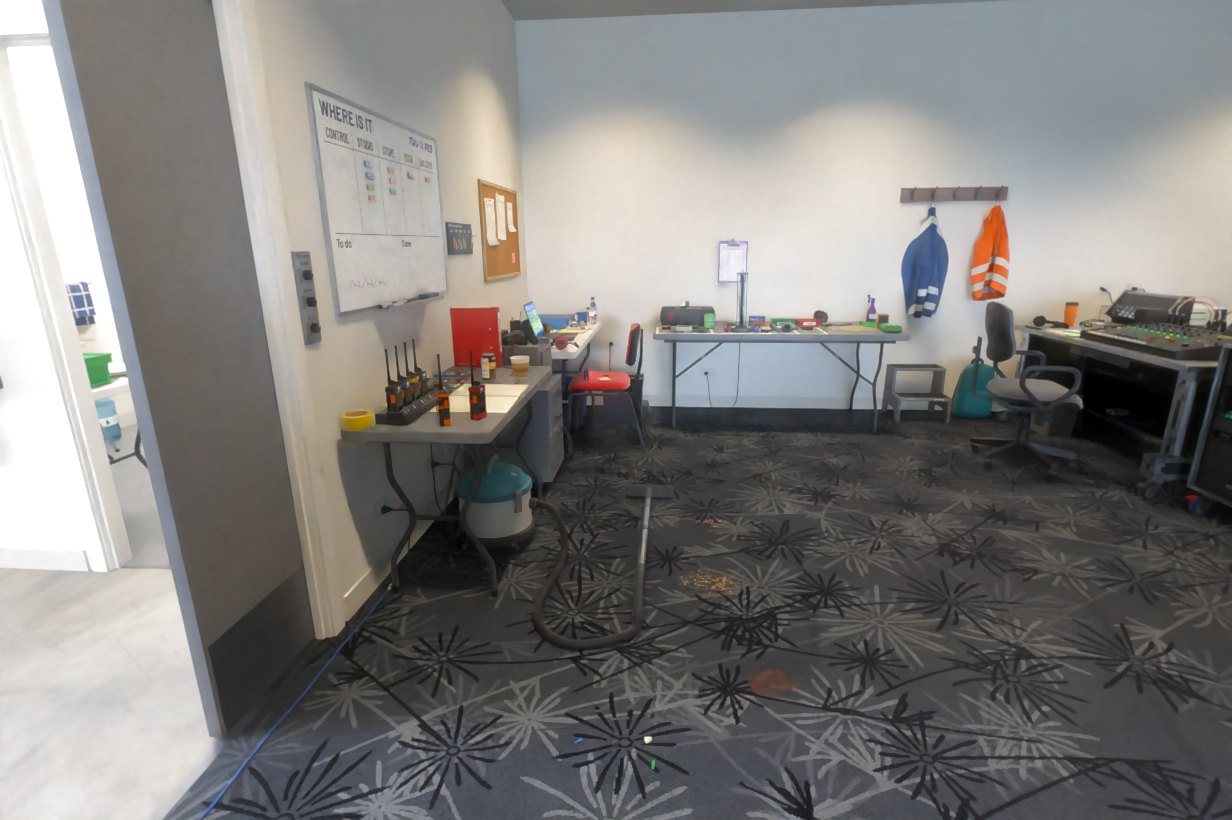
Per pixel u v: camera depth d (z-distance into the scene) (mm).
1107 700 1865
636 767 1641
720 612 2326
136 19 1427
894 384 4851
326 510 2128
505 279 4437
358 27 2324
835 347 5038
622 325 5140
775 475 3691
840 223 4780
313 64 2038
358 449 2371
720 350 5126
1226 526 2986
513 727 1780
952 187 4627
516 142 4691
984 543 2839
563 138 4787
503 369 3159
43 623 2295
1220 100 4346
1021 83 4422
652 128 4713
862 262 4843
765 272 4927
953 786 1575
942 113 4517
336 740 1739
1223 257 4613
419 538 2936
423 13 2923
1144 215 4583
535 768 1640
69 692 1937
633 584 2523
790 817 1494
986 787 1571
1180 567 2616
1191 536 2888
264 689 1916
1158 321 3876
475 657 2084
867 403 5128
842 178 4692
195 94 1606
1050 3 4278
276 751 1703
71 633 2234
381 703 1878
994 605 2356
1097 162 4516
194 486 1622
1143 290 4722
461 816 1504
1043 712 1819
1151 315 3873
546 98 4720
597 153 4795
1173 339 3367
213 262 1678
